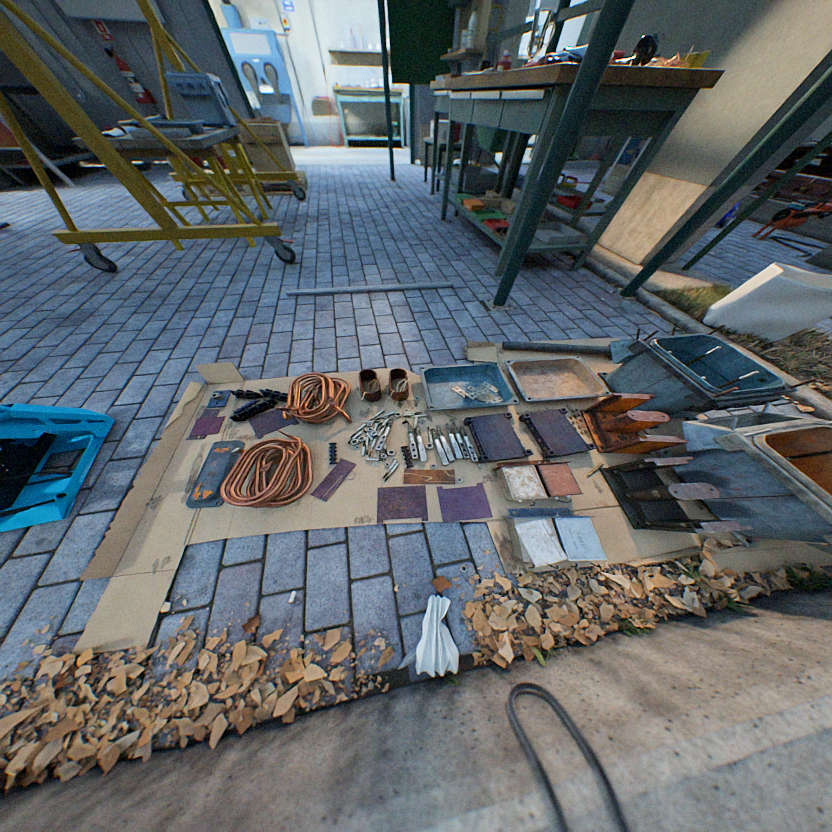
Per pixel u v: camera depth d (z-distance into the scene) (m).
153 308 1.274
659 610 0.536
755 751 0.294
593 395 0.863
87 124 0.995
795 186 2.371
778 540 0.628
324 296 1.377
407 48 2.435
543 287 1.483
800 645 0.408
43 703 0.443
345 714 0.430
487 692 0.425
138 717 0.430
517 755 0.314
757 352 1.059
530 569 0.582
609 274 1.531
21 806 0.360
